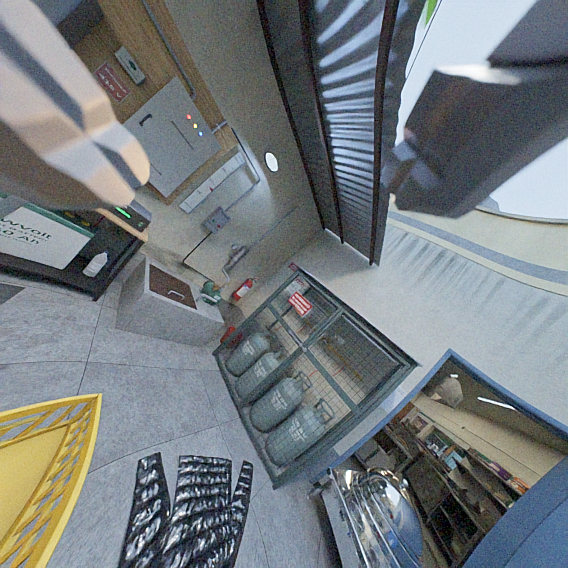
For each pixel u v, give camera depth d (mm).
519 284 1368
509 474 2496
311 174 1975
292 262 2771
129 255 1071
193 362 1546
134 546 513
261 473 1111
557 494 935
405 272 1943
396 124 776
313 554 896
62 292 920
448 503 2351
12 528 326
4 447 364
